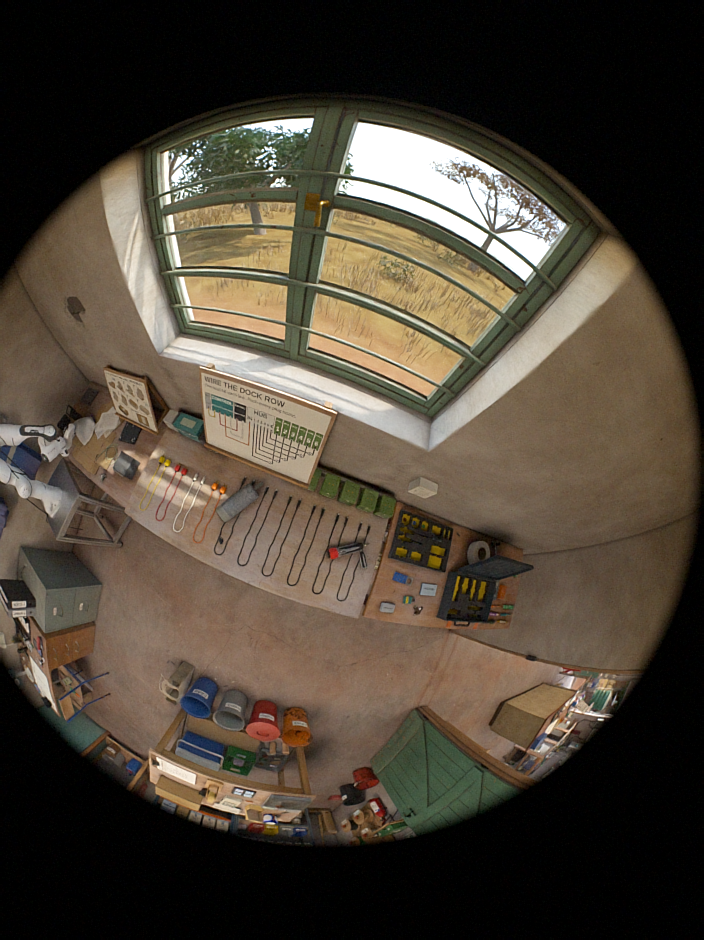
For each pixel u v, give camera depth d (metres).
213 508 0.837
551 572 0.900
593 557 0.599
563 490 0.457
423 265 0.266
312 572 0.826
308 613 1.498
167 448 0.878
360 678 1.334
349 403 0.618
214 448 0.748
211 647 1.237
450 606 0.878
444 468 0.659
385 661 1.421
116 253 0.180
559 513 0.571
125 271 0.248
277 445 0.676
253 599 1.462
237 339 0.609
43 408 0.630
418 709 1.189
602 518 0.425
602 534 0.504
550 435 0.338
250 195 0.184
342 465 0.915
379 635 1.508
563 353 0.187
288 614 1.468
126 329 0.455
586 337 0.133
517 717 0.770
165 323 0.518
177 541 0.758
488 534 1.077
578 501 0.451
